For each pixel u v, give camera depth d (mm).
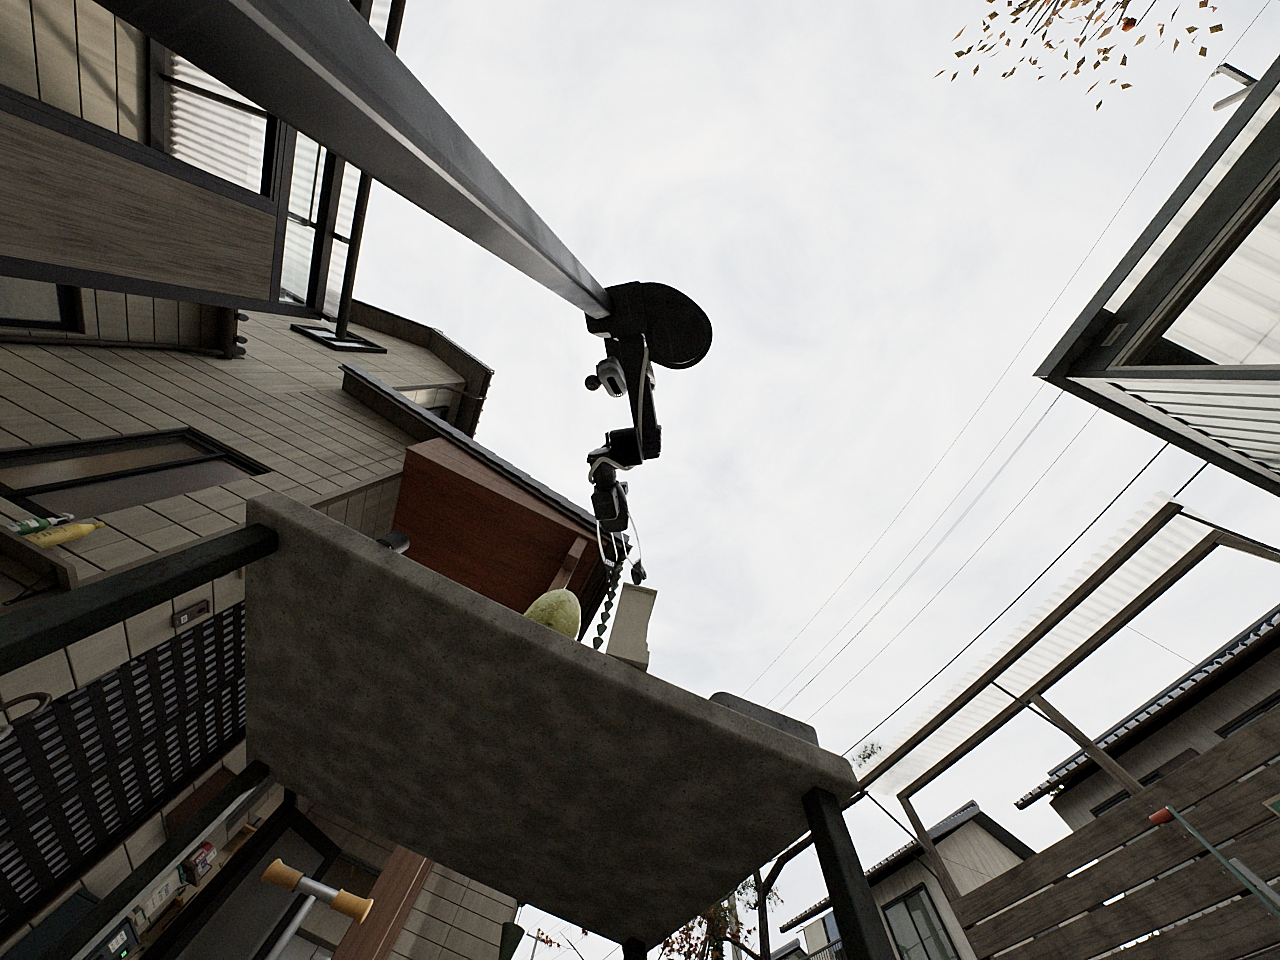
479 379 5682
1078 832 1549
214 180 1358
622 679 355
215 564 301
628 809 407
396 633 371
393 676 394
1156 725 7019
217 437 2149
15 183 959
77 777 1414
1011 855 8193
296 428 2617
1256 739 1247
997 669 1880
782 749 354
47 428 1652
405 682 394
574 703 363
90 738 1404
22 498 1366
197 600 1586
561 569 2396
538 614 410
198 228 1378
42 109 947
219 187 1380
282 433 2485
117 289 1243
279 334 4154
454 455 2876
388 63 111
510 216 197
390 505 2790
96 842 1639
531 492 2846
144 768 1732
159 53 2072
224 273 1526
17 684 1096
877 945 245
